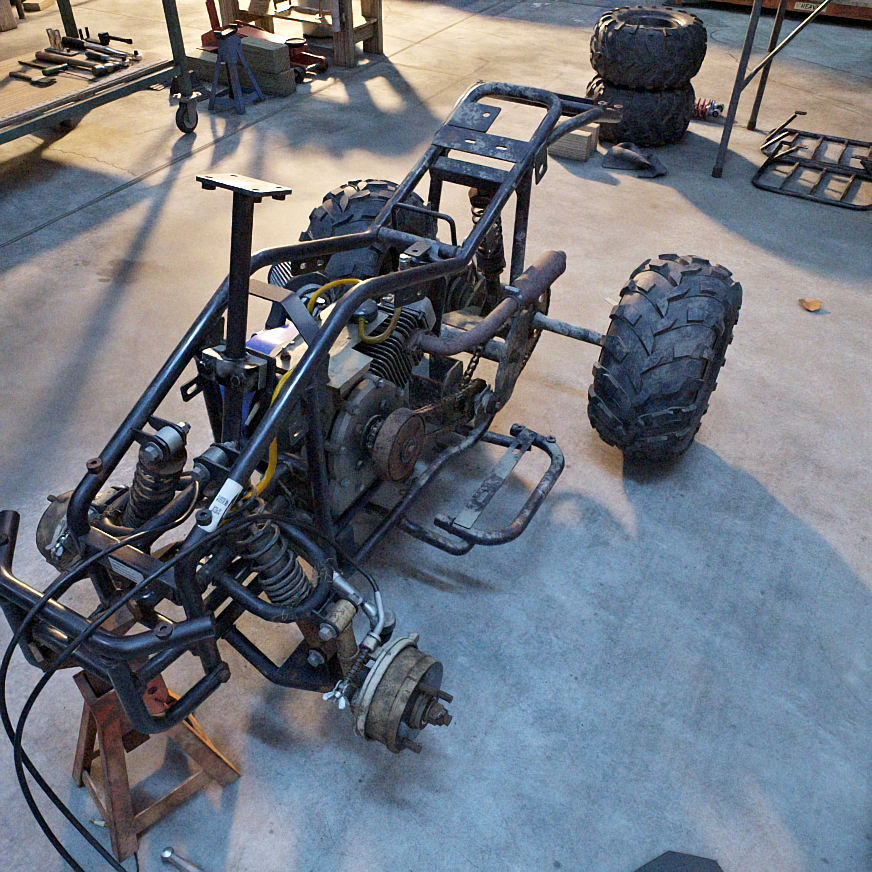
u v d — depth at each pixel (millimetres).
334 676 1008
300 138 2858
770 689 1206
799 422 1680
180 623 763
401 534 1438
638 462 1584
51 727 1155
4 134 2277
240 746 1134
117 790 980
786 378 1795
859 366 1831
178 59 2733
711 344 1348
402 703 904
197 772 1058
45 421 1670
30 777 1099
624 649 1258
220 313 959
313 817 1060
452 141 1291
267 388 921
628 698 1194
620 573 1373
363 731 922
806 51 3687
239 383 876
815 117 3041
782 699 1194
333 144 2817
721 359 1586
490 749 1133
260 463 1218
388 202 1244
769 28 3979
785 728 1159
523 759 1122
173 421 1672
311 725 1159
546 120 1285
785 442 1631
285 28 3940
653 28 2577
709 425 1671
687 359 1334
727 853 1028
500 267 1463
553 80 3357
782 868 1015
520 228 1313
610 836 1044
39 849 1028
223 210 2420
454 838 1041
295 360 1046
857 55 3644
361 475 1148
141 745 1135
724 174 2637
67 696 1192
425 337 1162
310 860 1020
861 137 2890
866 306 2025
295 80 3306
